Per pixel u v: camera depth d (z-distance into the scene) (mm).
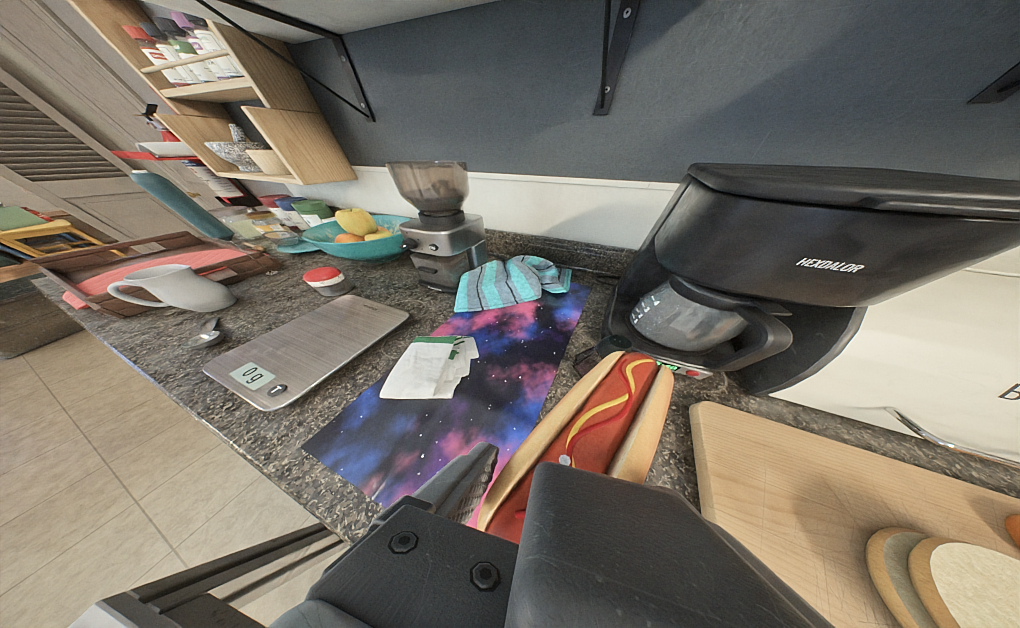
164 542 674
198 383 271
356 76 397
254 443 217
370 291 443
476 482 71
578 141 350
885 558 140
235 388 250
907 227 109
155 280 319
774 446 205
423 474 196
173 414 991
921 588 124
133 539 679
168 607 158
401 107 412
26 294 1251
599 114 314
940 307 193
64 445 887
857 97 231
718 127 284
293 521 714
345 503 182
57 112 1084
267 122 419
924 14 190
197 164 745
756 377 266
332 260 559
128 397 1055
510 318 370
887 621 130
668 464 206
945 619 115
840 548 153
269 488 782
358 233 496
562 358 308
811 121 254
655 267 312
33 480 795
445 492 58
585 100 311
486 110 365
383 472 197
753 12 217
